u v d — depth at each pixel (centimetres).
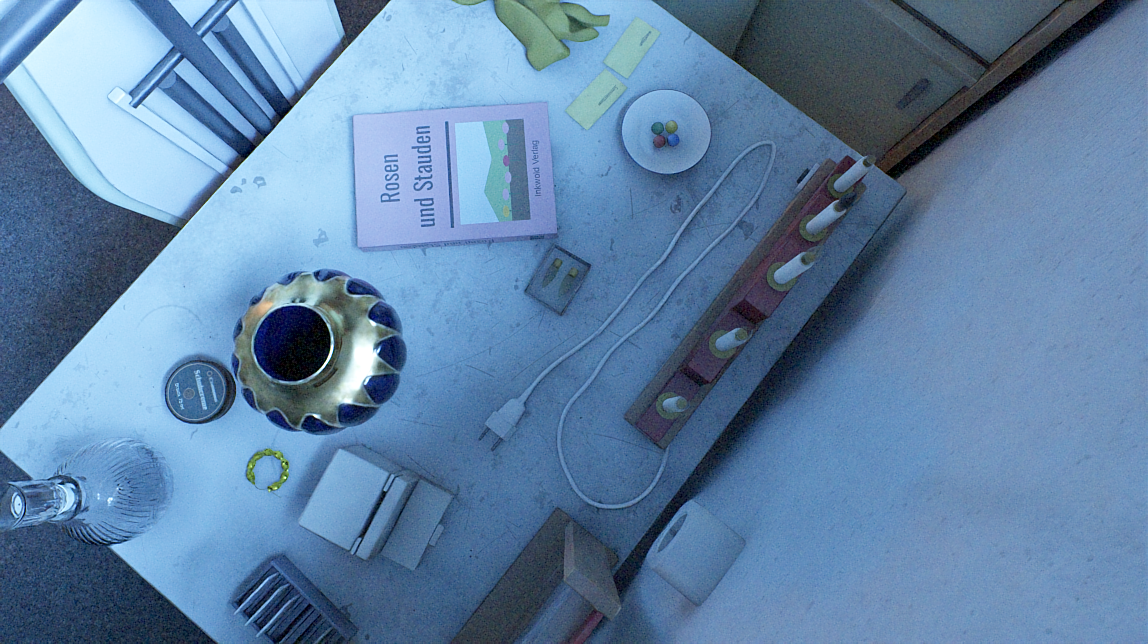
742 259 83.8
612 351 81.7
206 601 77.8
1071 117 58.1
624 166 85.2
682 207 84.6
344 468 72.3
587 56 87.1
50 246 162.6
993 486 31.8
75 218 163.6
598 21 85.3
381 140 83.1
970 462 34.8
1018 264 46.6
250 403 63.7
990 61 84.5
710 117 86.2
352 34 170.5
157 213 87.8
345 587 78.2
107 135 65.7
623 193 84.7
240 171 84.7
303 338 75.5
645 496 79.9
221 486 79.6
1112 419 27.9
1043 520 27.3
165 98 69.5
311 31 86.1
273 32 75.9
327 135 85.4
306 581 77.3
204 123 75.3
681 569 54.4
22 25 44.2
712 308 80.7
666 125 83.9
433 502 76.9
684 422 79.0
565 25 83.7
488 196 82.3
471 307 82.7
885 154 112.9
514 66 86.8
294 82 89.8
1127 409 27.5
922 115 100.0
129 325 82.0
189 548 78.6
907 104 99.6
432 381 81.4
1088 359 32.2
